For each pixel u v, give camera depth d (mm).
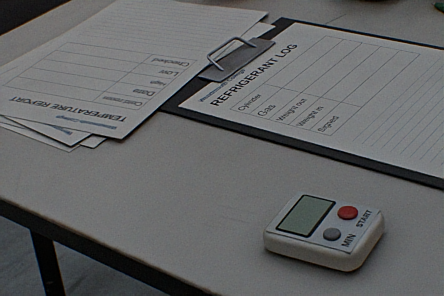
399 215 681
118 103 876
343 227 643
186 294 648
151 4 1089
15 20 1393
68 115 867
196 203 724
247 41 946
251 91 867
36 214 739
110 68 947
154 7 1079
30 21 1095
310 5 1041
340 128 790
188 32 1003
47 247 1092
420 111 800
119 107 868
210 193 734
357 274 628
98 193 752
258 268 645
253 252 662
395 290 609
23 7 1403
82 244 710
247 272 643
